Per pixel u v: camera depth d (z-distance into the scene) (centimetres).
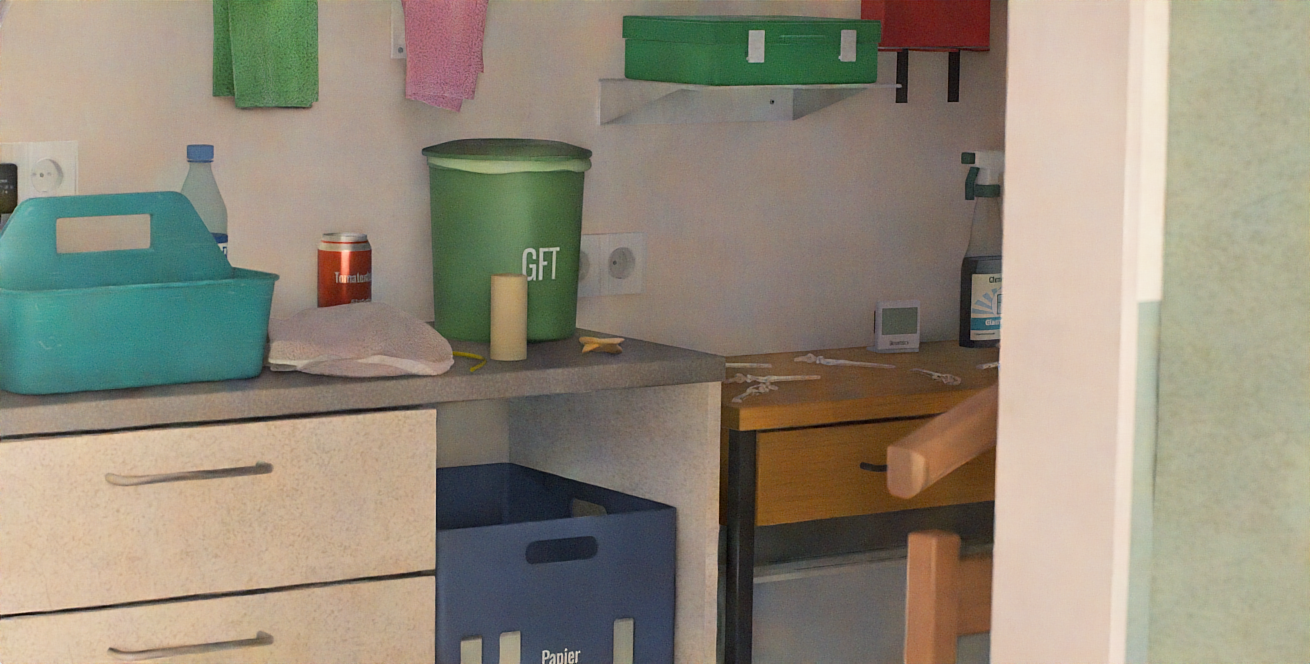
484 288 408.8
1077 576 230.1
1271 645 219.8
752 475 412.2
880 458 423.2
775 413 411.6
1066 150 228.5
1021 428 234.1
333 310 394.3
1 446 348.7
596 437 422.1
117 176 404.6
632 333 449.7
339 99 420.7
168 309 366.8
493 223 407.3
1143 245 225.6
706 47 427.1
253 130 414.3
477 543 388.4
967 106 477.8
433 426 378.3
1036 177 231.2
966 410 252.5
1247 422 220.6
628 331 449.3
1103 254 226.1
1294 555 217.6
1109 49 224.4
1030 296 232.5
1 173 391.7
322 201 420.9
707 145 453.1
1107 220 225.6
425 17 413.0
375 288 426.7
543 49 436.8
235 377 374.0
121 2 402.2
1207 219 222.6
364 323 387.6
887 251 472.5
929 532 252.4
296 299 420.4
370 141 423.8
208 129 410.8
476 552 388.5
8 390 361.0
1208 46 221.4
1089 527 228.8
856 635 435.9
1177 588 227.0
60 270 370.2
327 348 378.1
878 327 462.4
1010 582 236.0
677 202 451.4
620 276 448.0
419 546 379.1
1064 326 229.8
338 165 421.6
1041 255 231.3
